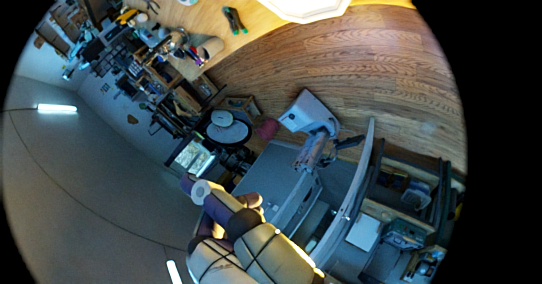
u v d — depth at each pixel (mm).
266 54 1293
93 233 686
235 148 5231
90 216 793
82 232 584
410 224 416
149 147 4257
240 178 4996
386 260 611
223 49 533
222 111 2523
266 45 1181
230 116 2354
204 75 2150
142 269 803
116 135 3280
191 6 357
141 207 1694
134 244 1007
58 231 358
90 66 2202
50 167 595
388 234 597
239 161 5629
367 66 635
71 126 1372
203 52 525
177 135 4321
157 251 1171
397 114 657
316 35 756
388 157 850
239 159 5087
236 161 5557
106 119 3253
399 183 773
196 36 533
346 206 768
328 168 2349
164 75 3574
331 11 104
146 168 3267
